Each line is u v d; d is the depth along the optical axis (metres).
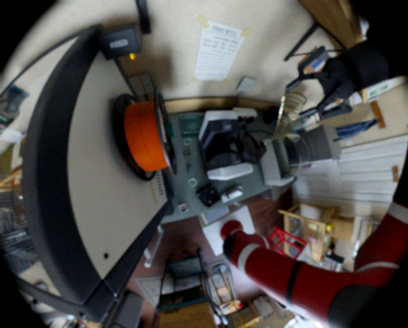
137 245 0.099
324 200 1.029
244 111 0.447
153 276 1.038
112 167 0.098
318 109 0.114
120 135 0.106
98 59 0.055
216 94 0.435
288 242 1.275
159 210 0.233
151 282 1.003
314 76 0.082
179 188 0.452
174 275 0.970
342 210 0.730
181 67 0.253
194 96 0.422
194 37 0.158
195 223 1.293
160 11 0.076
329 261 0.613
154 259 1.097
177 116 0.489
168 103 0.404
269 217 1.544
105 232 0.061
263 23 0.110
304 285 0.061
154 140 0.133
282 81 0.344
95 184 0.067
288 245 1.366
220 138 0.361
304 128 1.229
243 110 0.447
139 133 0.121
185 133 0.485
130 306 0.633
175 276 0.970
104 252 0.050
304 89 0.381
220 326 0.862
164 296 0.764
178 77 0.293
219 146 0.465
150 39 0.136
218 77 0.325
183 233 1.242
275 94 0.456
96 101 0.070
